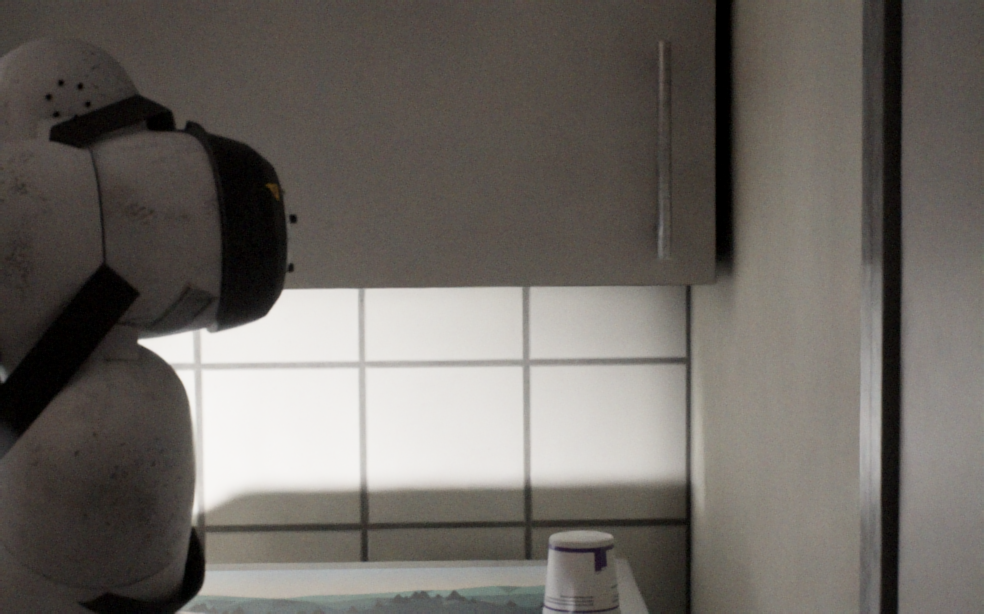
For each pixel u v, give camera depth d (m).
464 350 2.617
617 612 2.298
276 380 2.615
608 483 2.635
